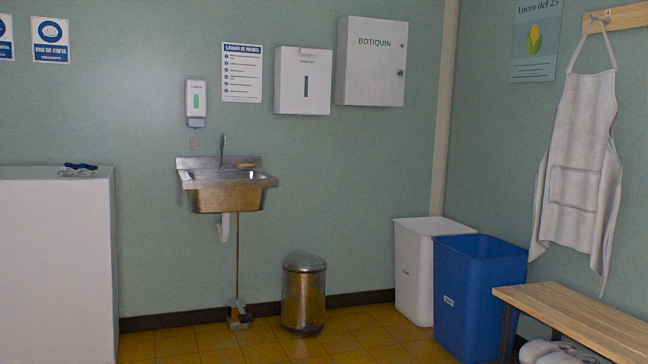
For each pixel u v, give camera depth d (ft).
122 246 7.925
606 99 6.174
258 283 8.873
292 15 8.303
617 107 6.079
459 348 7.655
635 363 4.934
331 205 9.142
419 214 9.875
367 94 8.502
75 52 7.241
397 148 9.447
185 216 8.208
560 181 6.914
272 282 8.968
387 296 9.893
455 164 9.618
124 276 8.012
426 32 9.265
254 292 8.873
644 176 5.994
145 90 7.669
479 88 8.896
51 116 7.265
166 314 8.339
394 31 8.491
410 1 9.043
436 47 9.394
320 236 9.164
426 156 9.711
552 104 7.320
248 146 8.398
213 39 7.909
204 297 8.554
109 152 7.628
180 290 8.382
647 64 5.935
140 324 8.209
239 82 8.162
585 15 6.683
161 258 8.179
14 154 7.174
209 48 7.909
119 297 8.038
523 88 7.870
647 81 5.939
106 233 6.505
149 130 7.785
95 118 7.480
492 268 7.277
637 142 6.072
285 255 8.973
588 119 6.461
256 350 7.778
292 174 8.766
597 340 5.408
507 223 8.269
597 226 6.197
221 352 7.671
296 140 8.690
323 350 7.867
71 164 6.996
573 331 5.620
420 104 9.471
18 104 7.090
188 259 8.344
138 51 7.543
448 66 9.557
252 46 8.143
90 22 7.248
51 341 6.479
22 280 6.236
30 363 6.430
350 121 9.003
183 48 7.768
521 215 7.959
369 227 9.510
